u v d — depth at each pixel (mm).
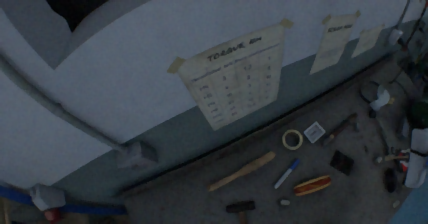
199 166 613
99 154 341
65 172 322
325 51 393
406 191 404
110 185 517
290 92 510
